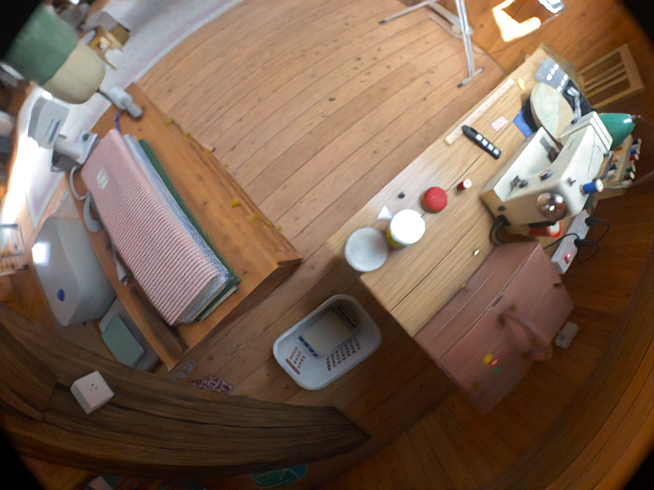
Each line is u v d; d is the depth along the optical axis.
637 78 0.429
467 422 1.016
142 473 0.343
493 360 0.423
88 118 1.392
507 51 1.243
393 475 1.016
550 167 0.407
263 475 1.087
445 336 0.478
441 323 0.534
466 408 1.109
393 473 1.030
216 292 0.464
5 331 0.174
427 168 0.612
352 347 1.333
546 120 0.612
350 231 0.606
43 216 1.365
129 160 0.420
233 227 0.536
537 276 0.430
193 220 0.506
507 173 0.531
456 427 1.042
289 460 0.723
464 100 1.393
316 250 1.355
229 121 1.384
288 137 1.379
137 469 0.326
